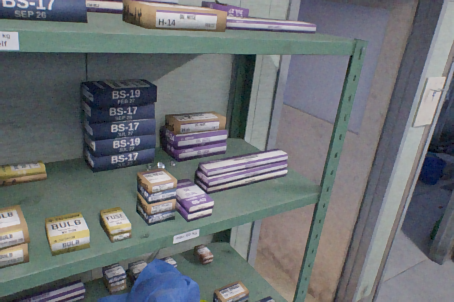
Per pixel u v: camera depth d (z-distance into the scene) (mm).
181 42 641
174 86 1166
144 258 1355
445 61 2012
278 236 2876
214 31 742
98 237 755
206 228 843
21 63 913
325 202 1057
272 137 1478
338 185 2369
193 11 699
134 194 918
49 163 1011
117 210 787
